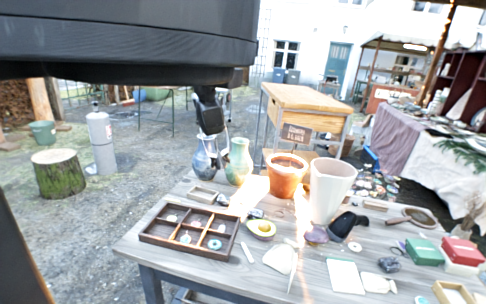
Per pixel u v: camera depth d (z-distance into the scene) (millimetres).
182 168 2610
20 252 183
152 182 2284
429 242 660
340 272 573
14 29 59
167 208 742
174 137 3465
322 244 671
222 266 570
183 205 733
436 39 5437
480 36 2293
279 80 8699
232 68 126
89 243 1507
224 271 557
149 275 637
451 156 1508
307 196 903
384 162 2696
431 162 1717
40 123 2839
